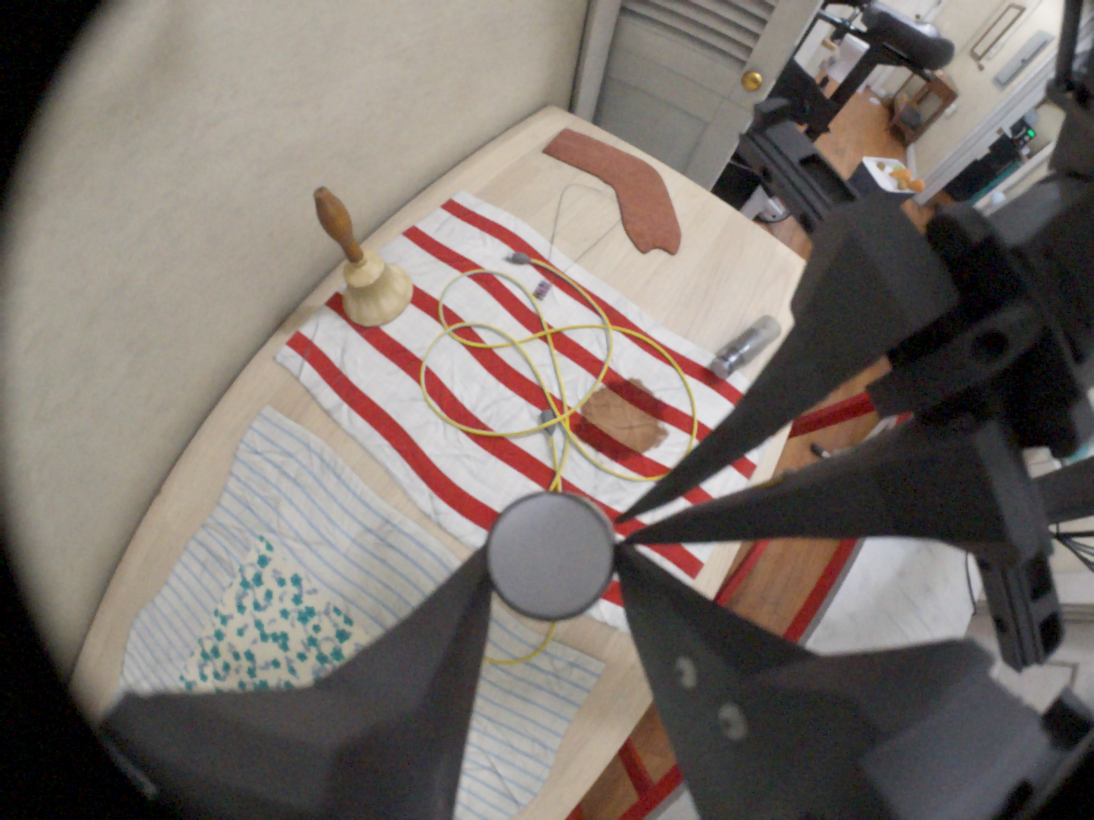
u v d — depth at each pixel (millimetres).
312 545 281
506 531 70
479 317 392
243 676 213
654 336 425
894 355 80
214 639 217
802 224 93
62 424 130
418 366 361
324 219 245
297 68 195
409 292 379
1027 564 54
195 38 112
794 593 1174
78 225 104
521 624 299
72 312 120
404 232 409
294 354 335
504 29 351
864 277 58
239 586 245
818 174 91
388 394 346
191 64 121
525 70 441
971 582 368
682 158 696
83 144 84
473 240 423
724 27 440
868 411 624
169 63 108
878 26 471
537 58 441
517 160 483
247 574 252
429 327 377
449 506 323
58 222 89
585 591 67
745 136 96
